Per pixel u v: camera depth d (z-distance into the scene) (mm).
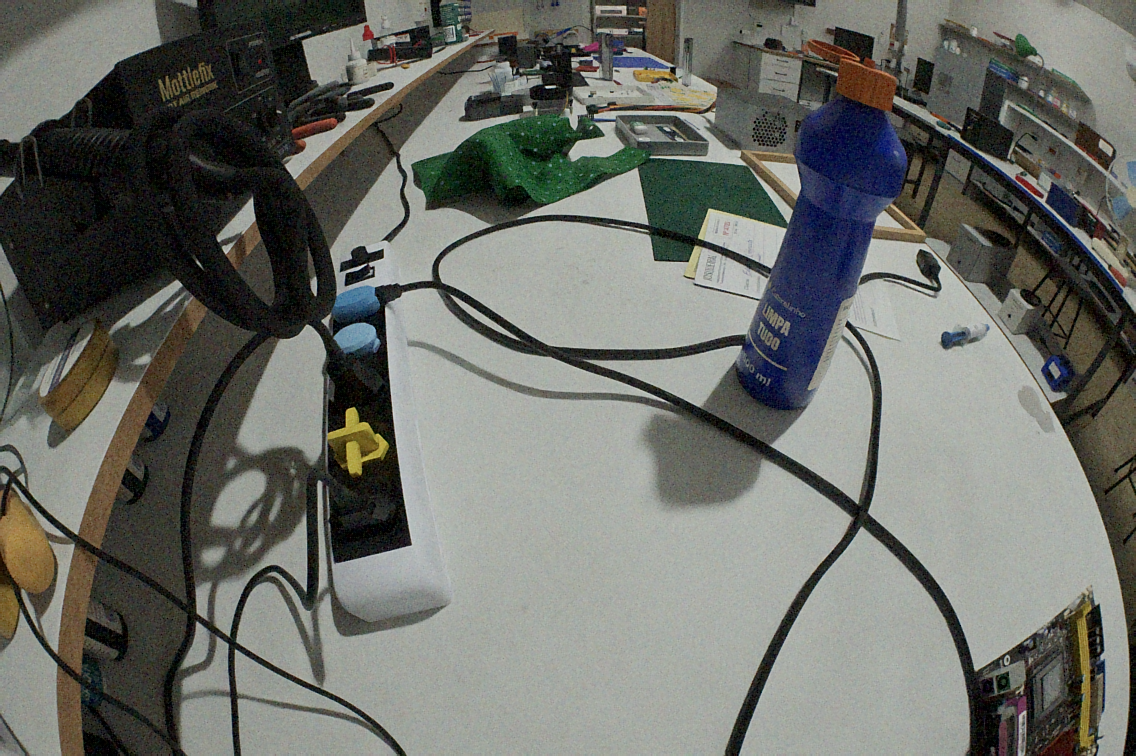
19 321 152
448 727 163
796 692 163
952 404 274
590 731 163
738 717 159
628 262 409
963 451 244
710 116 793
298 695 165
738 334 328
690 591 210
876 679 156
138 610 175
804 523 228
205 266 120
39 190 68
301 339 361
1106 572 120
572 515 245
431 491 257
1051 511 187
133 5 167
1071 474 200
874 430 260
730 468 259
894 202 2324
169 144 98
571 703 173
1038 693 92
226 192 127
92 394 115
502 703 174
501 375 319
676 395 299
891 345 323
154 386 137
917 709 134
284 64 482
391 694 173
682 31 2941
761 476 253
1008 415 258
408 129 822
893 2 2282
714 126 728
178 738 119
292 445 282
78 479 91
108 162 88
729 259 404
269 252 193
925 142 3164
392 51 719
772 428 276
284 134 281
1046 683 93
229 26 166
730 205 488
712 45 3029
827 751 135
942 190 2677
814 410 283
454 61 1766
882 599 187
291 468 268
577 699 175
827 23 2681
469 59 1752
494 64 943
